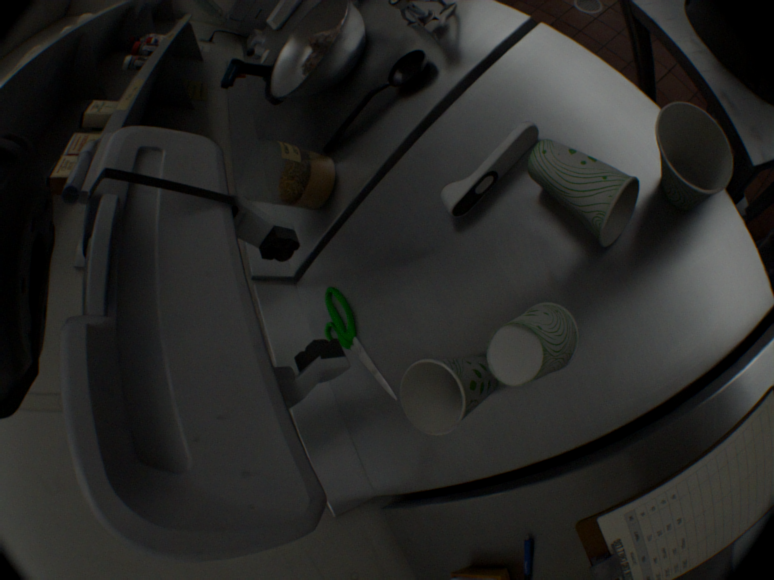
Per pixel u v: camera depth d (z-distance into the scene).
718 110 0.130
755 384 0.099
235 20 1.260
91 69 0.416
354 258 0.545
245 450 0.075
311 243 0.643
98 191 0.078
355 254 0.544
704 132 0.106
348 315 0.540
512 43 0.320
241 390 0.087
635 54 0.305
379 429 0.503
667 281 0.207
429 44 0.410
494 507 0.340
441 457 0.411
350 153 0.556
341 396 0.575
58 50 0.202
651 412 0.612
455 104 0.388
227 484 0.065
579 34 0.800
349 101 0.562
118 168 0.090
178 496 0.052
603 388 0.259
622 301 0.248
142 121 0.639
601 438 0.732
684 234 0.188
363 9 0.537
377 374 0.496
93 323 0.059
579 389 0.280
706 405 0.155
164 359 0.075
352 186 0.551
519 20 0.285
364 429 0.530
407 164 0.458
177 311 0.085
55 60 0.218
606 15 0.642
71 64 0.328
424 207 0.437
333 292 0.571
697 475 0.137
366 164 0.524
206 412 0.074
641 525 0.174
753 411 0.092
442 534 0.397
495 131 0.348
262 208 0.754
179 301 0.088
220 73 1.073
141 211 0.094
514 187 0.338
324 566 0.376
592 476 0.250
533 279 0.326
